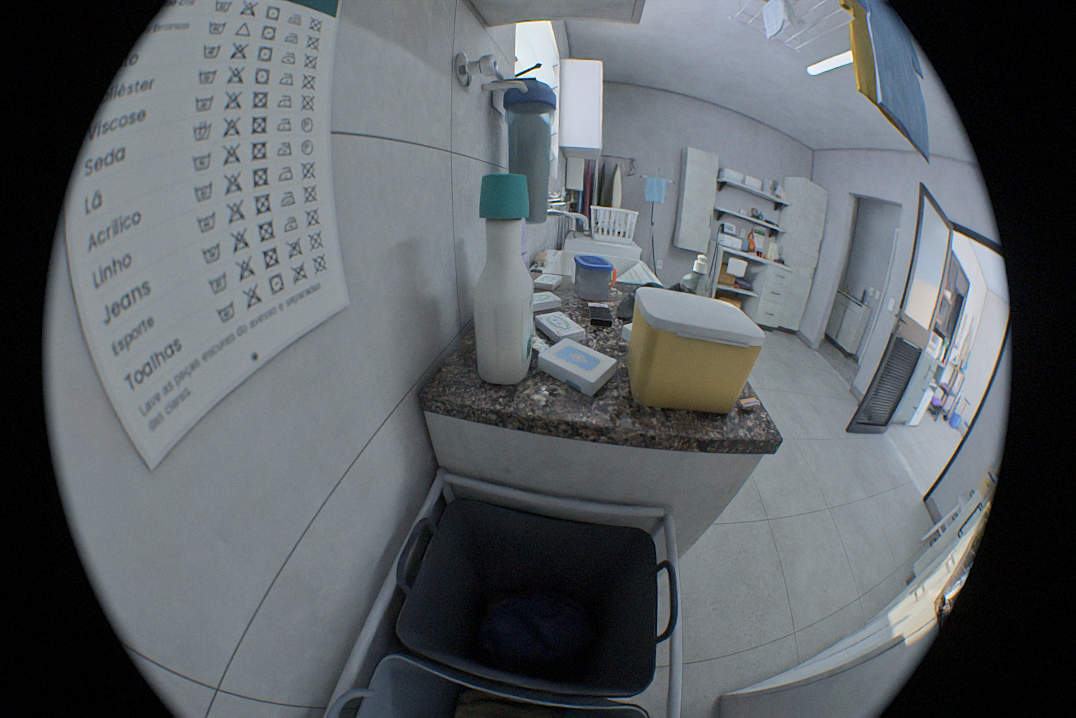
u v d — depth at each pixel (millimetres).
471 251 509
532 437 349
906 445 771
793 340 2673
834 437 1210
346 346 232
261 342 134
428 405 358
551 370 390
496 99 467
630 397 353
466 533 450
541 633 385
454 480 402
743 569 736
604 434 315
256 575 103
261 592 102
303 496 175
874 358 1284
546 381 383
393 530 319
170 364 62
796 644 341
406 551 262
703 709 312
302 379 180
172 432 60
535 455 365
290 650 102
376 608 218
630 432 306
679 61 1516
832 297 2061
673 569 241
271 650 82
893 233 1134
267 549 123
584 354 402
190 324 75
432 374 419
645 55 1602
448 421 371
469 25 279
